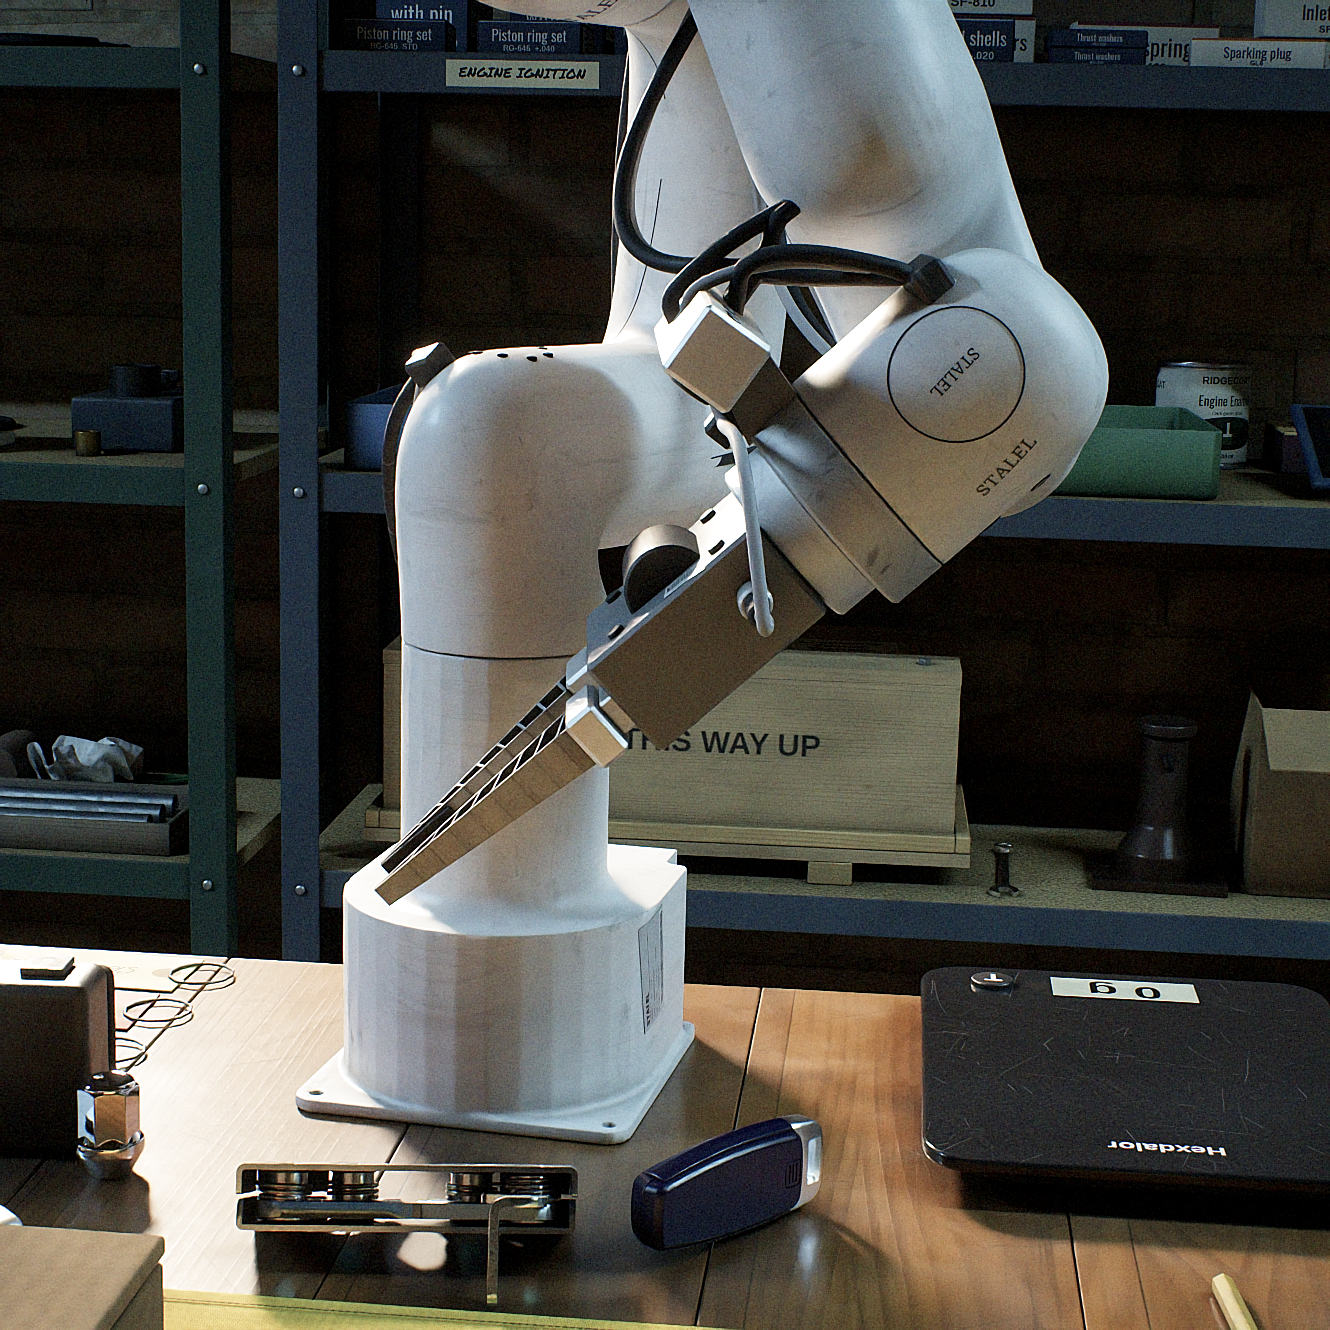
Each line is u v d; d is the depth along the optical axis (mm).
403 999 895
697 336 735
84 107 2517
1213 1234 817
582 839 911
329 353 2491
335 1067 941
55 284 2554
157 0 2489
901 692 2151
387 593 2563
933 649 2254
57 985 849
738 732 2171
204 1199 827
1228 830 2359
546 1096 895
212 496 2124
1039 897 2152
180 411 2255
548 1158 870
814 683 2157
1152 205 2422
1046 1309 759
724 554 764
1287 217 2410
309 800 2166
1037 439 755
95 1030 860
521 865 899
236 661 2611
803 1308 756
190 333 2099
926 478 755
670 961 955
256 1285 763
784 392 774
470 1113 893
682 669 773
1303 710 2131
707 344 736
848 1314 752
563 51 2059
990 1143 846
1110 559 2493
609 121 2463
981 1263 791
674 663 772
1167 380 2331
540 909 902
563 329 2507
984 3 2195
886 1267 786
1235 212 2415
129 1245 452
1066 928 2119
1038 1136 853
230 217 2107
